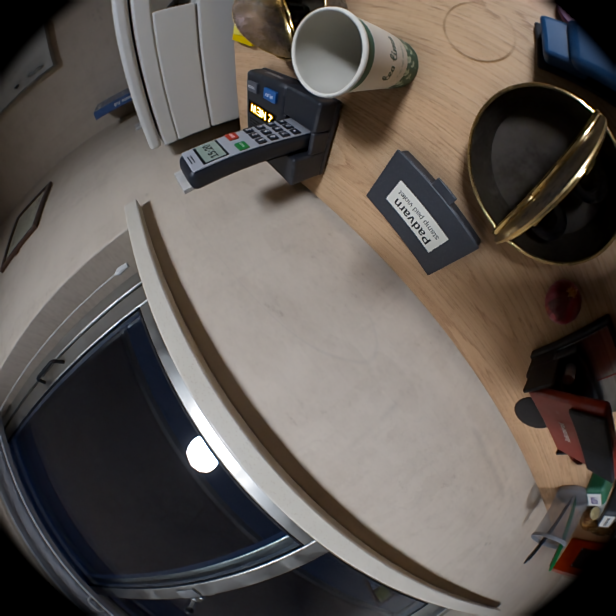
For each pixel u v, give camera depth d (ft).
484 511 0.521
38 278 0.751
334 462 0.654
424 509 0.565
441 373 0.817
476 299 0.618
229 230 0.995
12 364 0.529
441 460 0.662
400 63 0.268
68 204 1.034
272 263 0.942
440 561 0.405
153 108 0.768
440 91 0.316
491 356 0.653
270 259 0.949
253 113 0.802
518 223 0.230
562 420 0.243
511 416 0.636
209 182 0.599
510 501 0.519
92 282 0.980
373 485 0.620
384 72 0.280
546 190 0.179
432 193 0.509
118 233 0.942
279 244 0.985
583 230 0.202
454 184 0.476
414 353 0.843
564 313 0.273
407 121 0.457
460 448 0.682
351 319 0.877
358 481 0.626
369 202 0.804
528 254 0.312
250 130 0.613
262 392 0.735
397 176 0.570
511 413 0.633
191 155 0.547
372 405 0.750
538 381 0.352
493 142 0.304
